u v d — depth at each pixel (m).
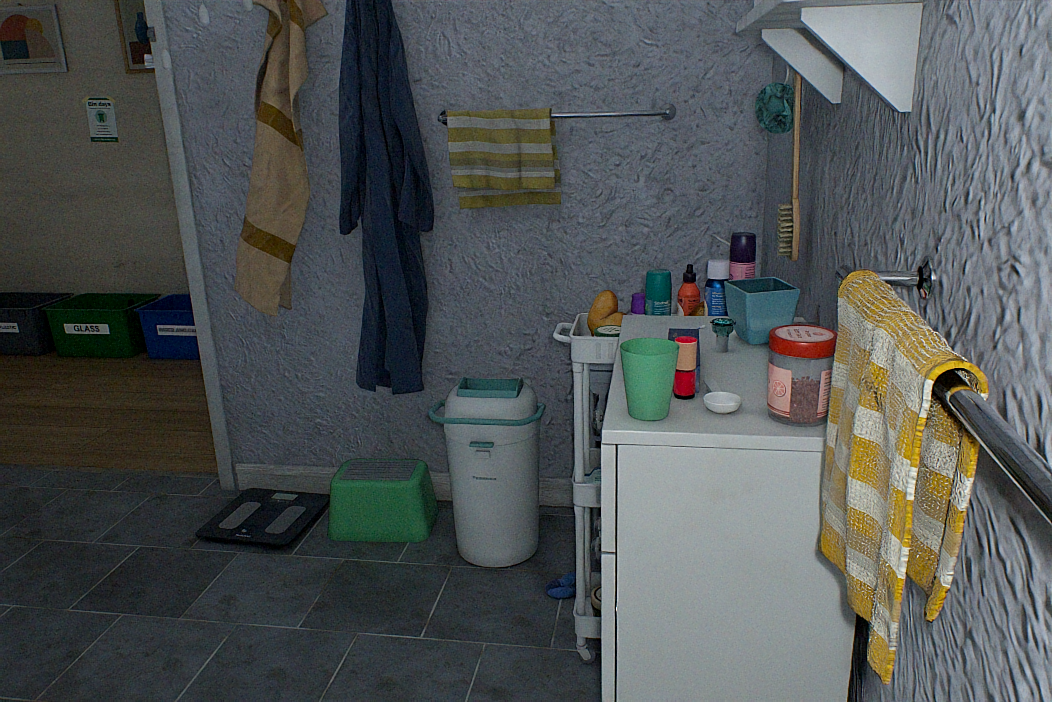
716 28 2.036
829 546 0.762
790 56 1.229
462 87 2.178
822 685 1.043
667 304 1.556
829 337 0.958
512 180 2.139
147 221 4.195
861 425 0.649
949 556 0.564
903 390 0.578
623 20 2.064
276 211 2.147
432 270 2.346
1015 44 0.622
